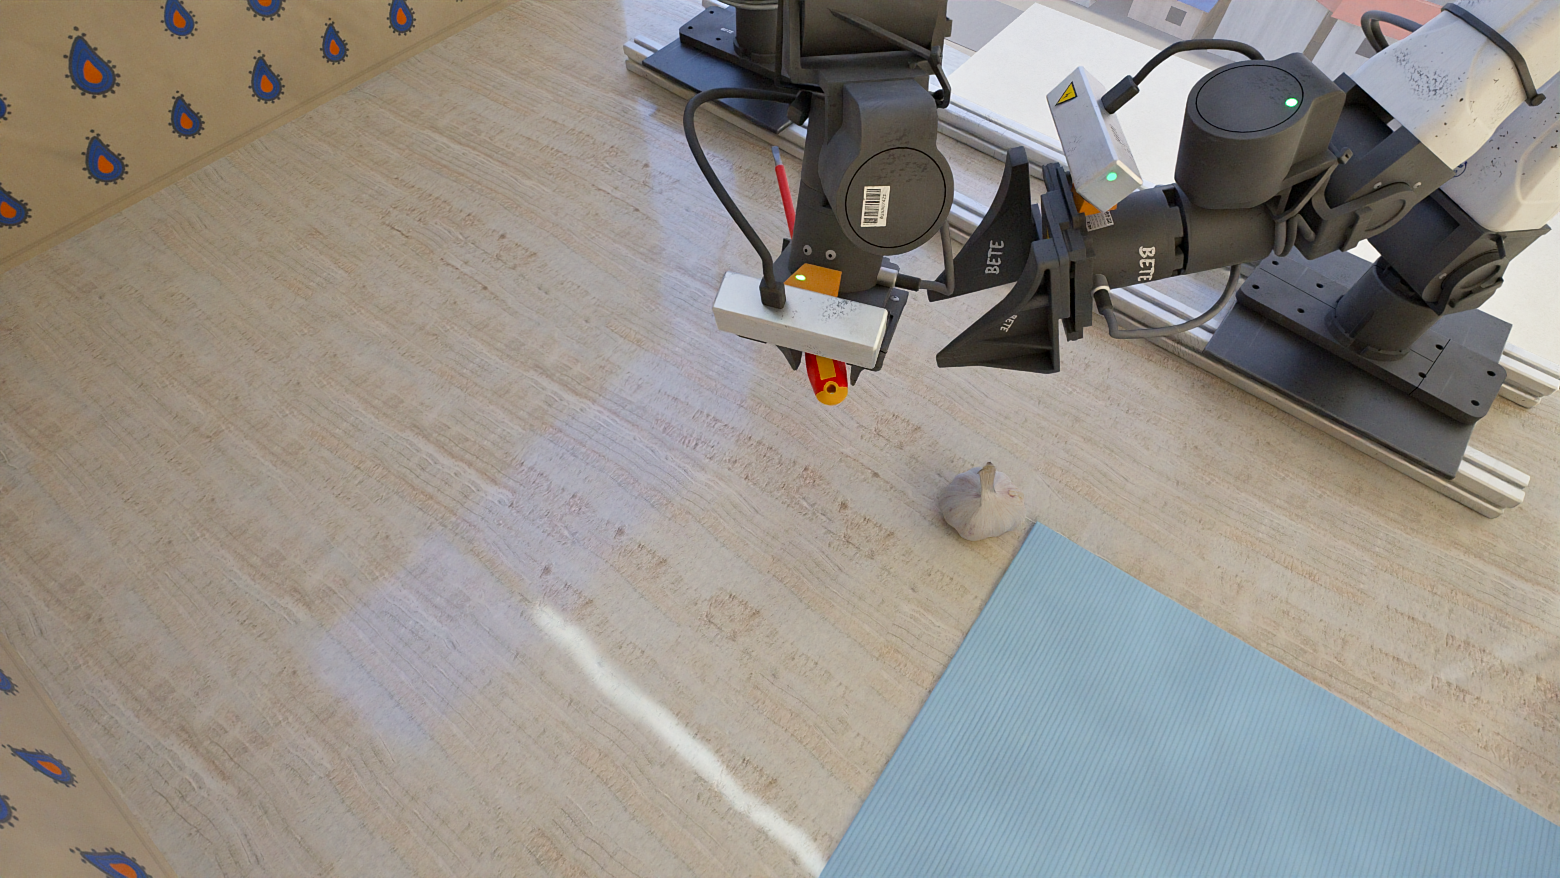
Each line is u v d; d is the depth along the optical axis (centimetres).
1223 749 50.7
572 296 72.2
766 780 49.7
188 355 68.0
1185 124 41.5
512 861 47.1
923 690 52.9
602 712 51.9
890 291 49.0
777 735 51.2
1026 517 60.1
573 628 55.0
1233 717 51.8
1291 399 65.0
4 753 42.8
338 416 64.6
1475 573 57.9
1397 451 59.8
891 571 57.6
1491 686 53.4
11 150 68.8
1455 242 52.1
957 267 55.3
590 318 70.7
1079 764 50.1
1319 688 52.9
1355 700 52.8
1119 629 55.0
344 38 85.7
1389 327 60.6
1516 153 48.5
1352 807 48.9
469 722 51.4
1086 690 52.7
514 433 63.9
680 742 50.9
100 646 54.0
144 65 73.0
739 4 76.0
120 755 50.1
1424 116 41.2
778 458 62.8
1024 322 49.9
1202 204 43.7
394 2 87.9
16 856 36.7
